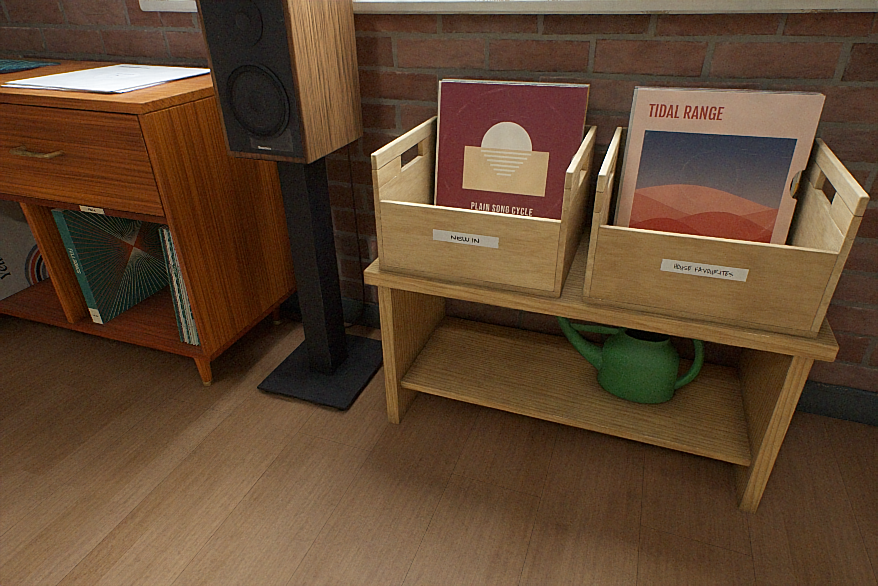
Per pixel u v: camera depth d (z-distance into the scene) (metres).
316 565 1.045
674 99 1.091
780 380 0.998
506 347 1.436
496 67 1.263
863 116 1.077
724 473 1.220
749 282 0.912
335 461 1.266
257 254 1.484
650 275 0.964
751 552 1.056
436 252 1.092
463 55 1.277
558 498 1.167
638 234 0.938
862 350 1.278
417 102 1.368
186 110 1.185
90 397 1.478
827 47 1.047
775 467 1.233
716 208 1.126
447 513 1.139
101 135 1.152
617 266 0.977
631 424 1.185
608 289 1.003
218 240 1.336
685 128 1.100
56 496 1.198
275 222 1.536
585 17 1.157
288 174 1.248
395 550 1.069
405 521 1.124
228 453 1.294
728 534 1.089
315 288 1.380
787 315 0.916
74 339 1.717
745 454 1.108
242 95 1.105
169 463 1.271
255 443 1.320
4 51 1.752
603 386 1.280
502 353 1.413
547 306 1.045
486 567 1.035
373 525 1.118
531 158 1.219
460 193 1.299
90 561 1.064
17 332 1.757
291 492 1.193
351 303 1.722
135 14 1.525
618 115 1.225
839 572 1.020
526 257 1.029
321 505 1.162
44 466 1.273
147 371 1.571
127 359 1.622
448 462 1.258
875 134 1.084
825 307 0.890
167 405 1.444
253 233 1.454
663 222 1.168
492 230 1.028
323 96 1.136
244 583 1.018
